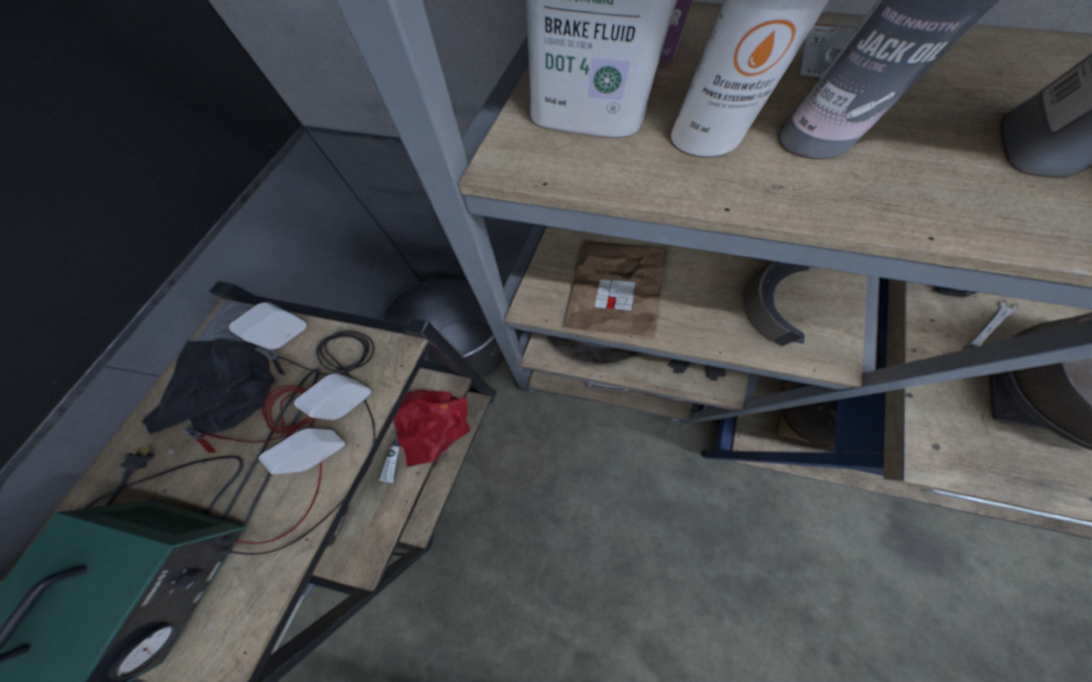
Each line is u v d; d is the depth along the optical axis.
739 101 0.285
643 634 1.246
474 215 0.403
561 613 1.276
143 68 0.524
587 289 0.711
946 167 0.326
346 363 0.679
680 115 0.323
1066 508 0.568
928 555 1.305
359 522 0.956
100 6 0.467
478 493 1.434
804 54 0.391
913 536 1.329
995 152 0.331
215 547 0.523
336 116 0.739
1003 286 0.317
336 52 0.603
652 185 0.330
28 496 0.563
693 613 1.264
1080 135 0.284
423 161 0.318
